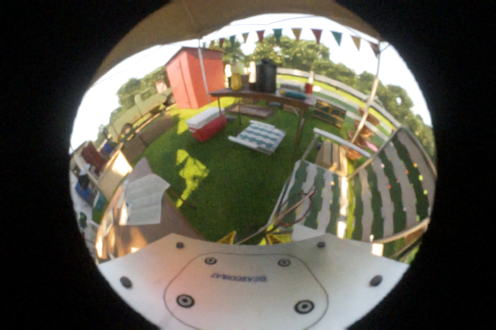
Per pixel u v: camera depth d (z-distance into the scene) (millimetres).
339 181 582
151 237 158
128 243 112
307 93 871
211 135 1651
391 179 193
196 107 2815
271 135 1451
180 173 1186
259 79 709
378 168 306
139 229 160
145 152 1612
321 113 1928
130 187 252
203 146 1516
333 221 427
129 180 278
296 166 679
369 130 838
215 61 2221
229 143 1497
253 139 1401
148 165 337
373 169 348
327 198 518
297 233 233
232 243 100
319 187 569
